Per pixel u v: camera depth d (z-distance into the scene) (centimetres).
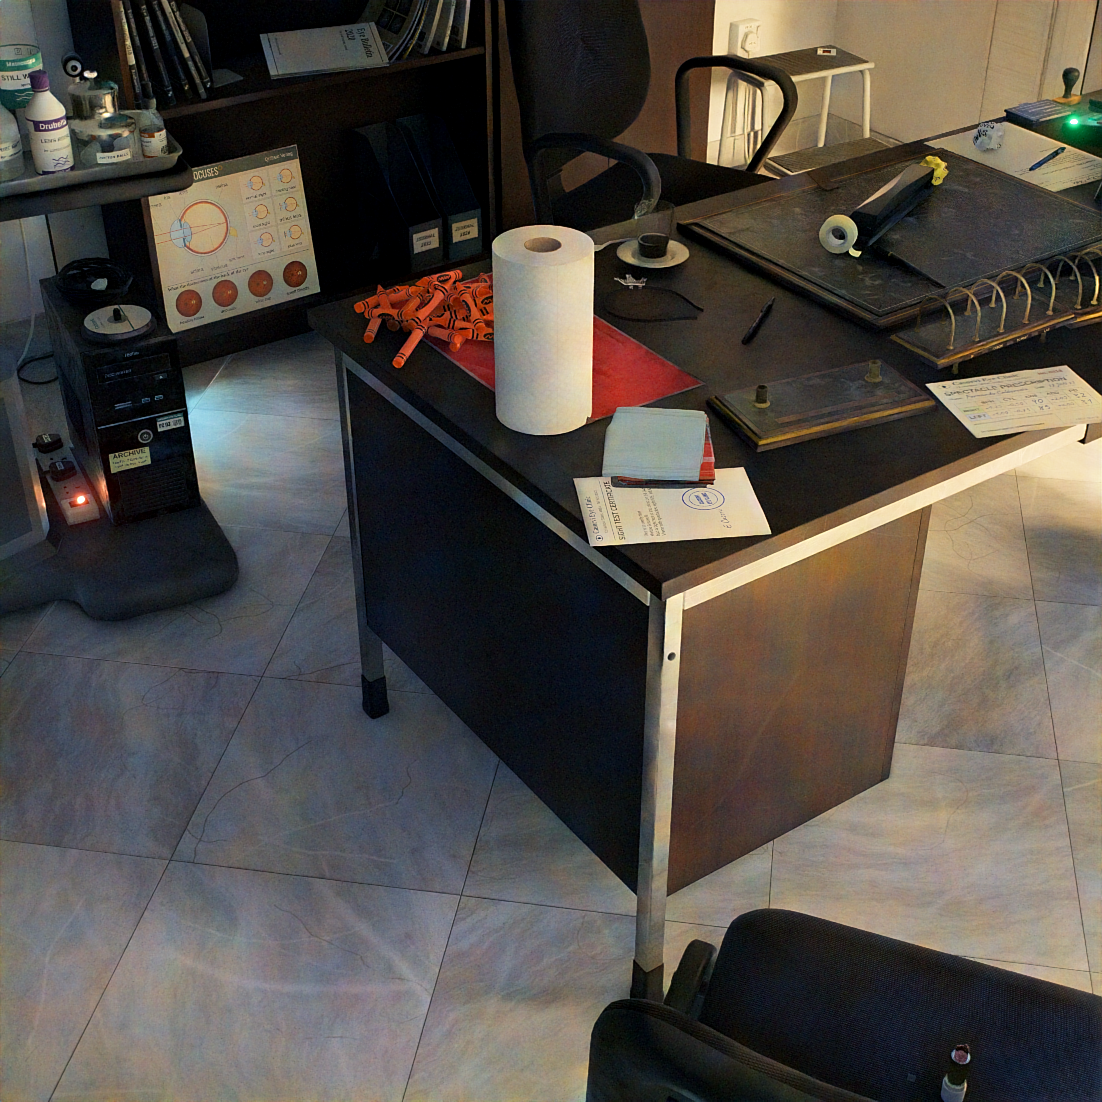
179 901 236.7
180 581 293.6
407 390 212.3
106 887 239.0
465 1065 212.4
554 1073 211.3
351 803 254.1
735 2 457.7
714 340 223.4
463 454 210.3
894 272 238.5
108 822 250.6
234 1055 213.7
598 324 227.3
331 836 248.0
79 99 265.1
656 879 205.8
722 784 206.2
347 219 413.0
